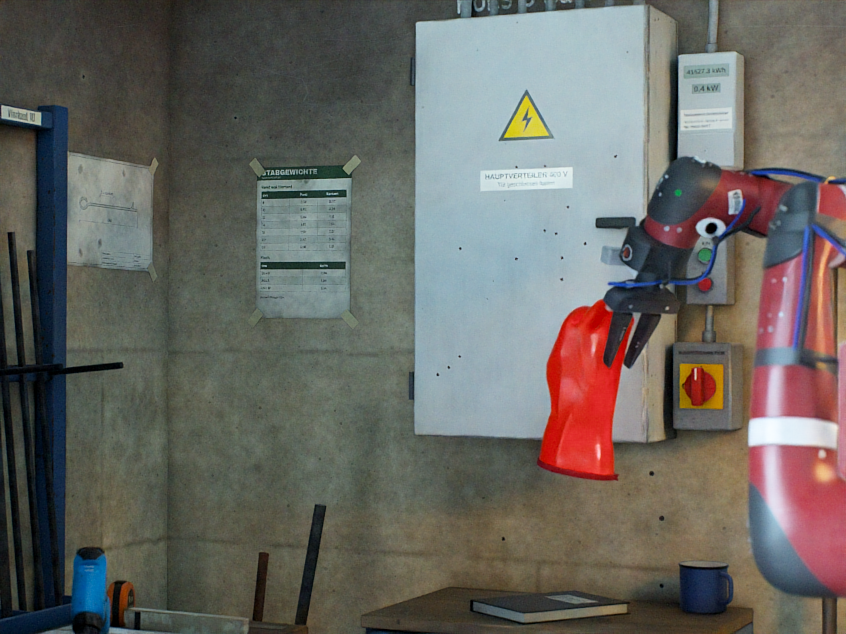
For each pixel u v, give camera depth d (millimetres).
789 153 2998
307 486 3387
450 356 3056
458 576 3251
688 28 3076
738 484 3029
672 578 3077
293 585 3398
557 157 2976
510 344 3008
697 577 2942
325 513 3370
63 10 3206
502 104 3019
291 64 3412
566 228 2967
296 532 3396
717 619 2888
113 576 3352
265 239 3431
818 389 2112
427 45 3081
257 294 3437
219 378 3474
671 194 2552
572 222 2963
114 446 3354
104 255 3322
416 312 3084
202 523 3487
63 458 3134
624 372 2921
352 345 3349
